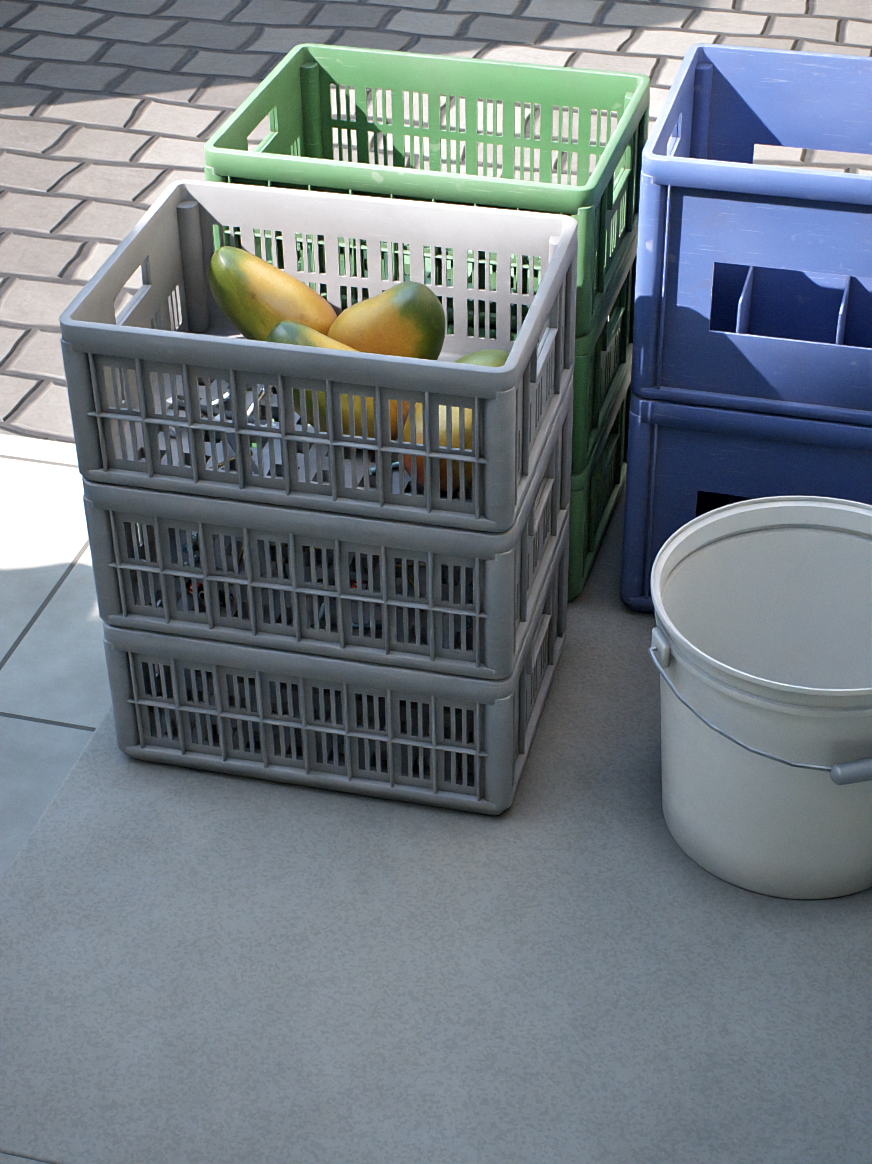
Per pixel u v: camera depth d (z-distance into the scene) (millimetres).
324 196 1903
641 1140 1612
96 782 1972
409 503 1733
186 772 1982
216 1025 1716
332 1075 1670
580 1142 1611
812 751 1707
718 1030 1704
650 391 2014
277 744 1996
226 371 1699
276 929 1807
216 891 1847
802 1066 1671
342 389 1681
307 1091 1657
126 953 1786
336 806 1938
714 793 1790
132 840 1904
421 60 2187
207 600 1843
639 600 2166
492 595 1760
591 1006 1727
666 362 1998
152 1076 1672
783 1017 1714
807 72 2082
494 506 1705
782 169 1846
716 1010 1722
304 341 1765
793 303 2028
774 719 1695
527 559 1825
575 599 2206
